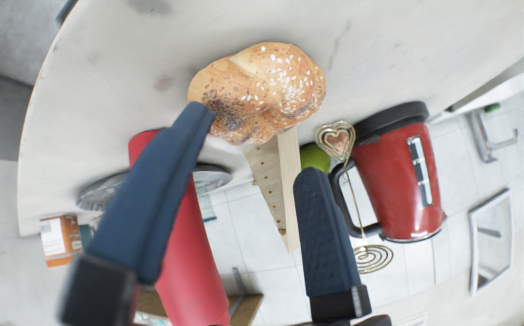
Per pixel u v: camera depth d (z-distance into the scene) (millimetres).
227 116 82
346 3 50
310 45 75
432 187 192
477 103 321
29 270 274
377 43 77
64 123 59
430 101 202
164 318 480
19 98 306
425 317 404
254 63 64
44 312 254
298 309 540
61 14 50
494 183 353
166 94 81
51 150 70
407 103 187
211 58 69
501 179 340
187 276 97
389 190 225
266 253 586
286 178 178
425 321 400
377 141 217
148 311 523
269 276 577
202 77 65
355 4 51
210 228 651
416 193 199
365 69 104
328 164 264
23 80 301
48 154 71
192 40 56
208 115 52
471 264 363
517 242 278
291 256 562
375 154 231
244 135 110
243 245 610
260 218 599
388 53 87
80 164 106
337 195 301
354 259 54
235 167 317
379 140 220
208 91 66
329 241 56
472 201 388
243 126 102
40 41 244
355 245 508
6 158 261
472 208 386
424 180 193
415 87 145
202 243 115
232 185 577
